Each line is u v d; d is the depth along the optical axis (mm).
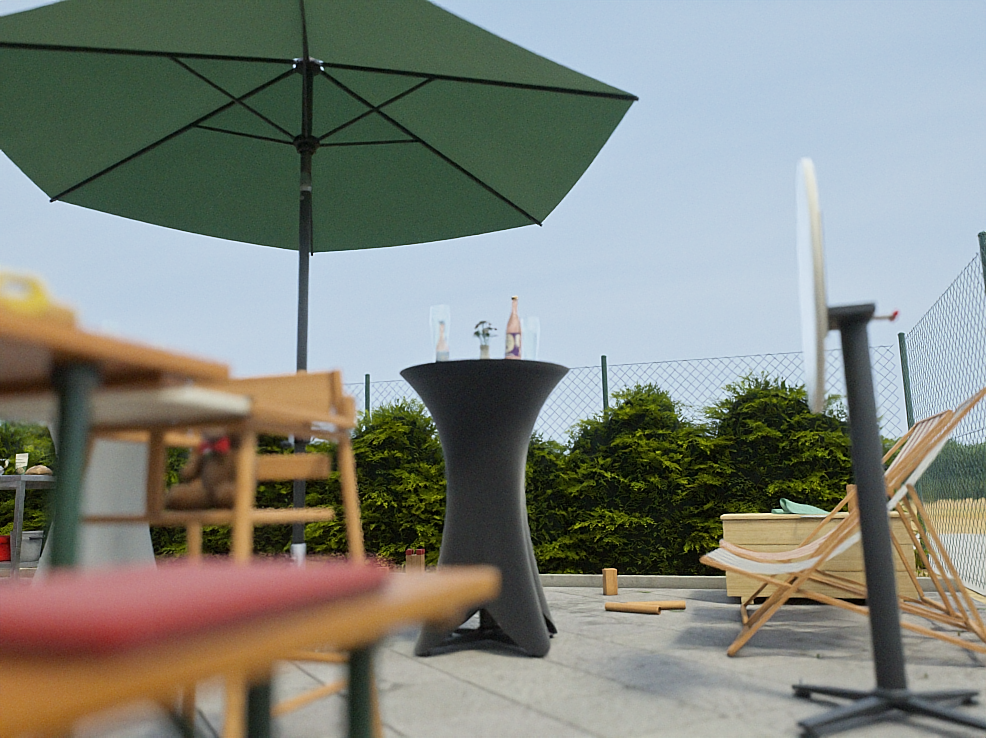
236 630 547
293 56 3629
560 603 4471
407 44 3084
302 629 604
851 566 4136
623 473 5713
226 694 1324
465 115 3739
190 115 3832
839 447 5314
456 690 2446
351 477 1790
